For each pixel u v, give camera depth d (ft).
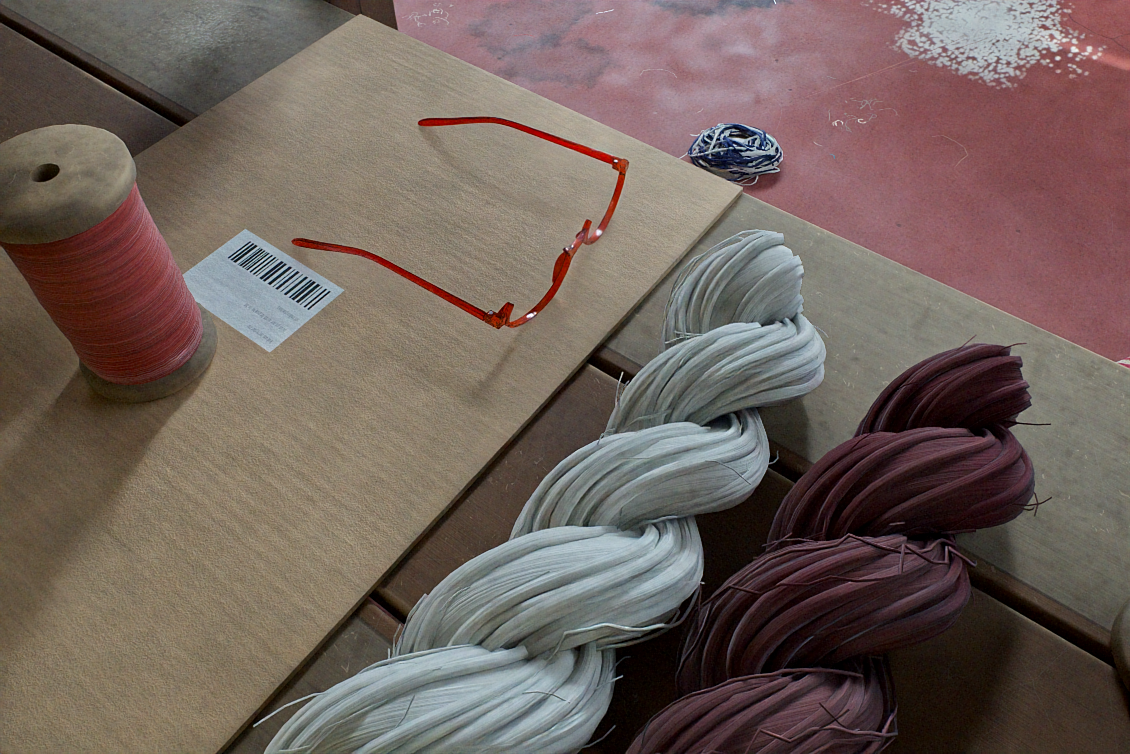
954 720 1.072
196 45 1.942
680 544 1.079
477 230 1.567
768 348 1.171
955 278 2.394
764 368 1.172
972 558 1.198
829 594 0.950
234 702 1.080
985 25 3.109
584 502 1.059
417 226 1.574
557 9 3.202
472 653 0.939
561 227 1.569
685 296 1.286
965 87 2.900
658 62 3.001
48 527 1.225
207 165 1.680
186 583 1.174
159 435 1.314
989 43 3.044
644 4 3.216
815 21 3.138
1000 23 3.116
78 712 1.075
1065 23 3.114
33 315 1.459
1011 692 1.091
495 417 1.327
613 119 2.820
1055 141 2.732
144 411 1.341
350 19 1.997
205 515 1.234
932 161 2.682
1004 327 1.439
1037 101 2.852
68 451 1.299
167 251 1.266
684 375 1.155
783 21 3.141
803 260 1.533
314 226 1.577
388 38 1.926
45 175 1.141
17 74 1.885
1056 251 2.451
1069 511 1.238
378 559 1.191
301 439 1.308
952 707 1.081
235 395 1.357
